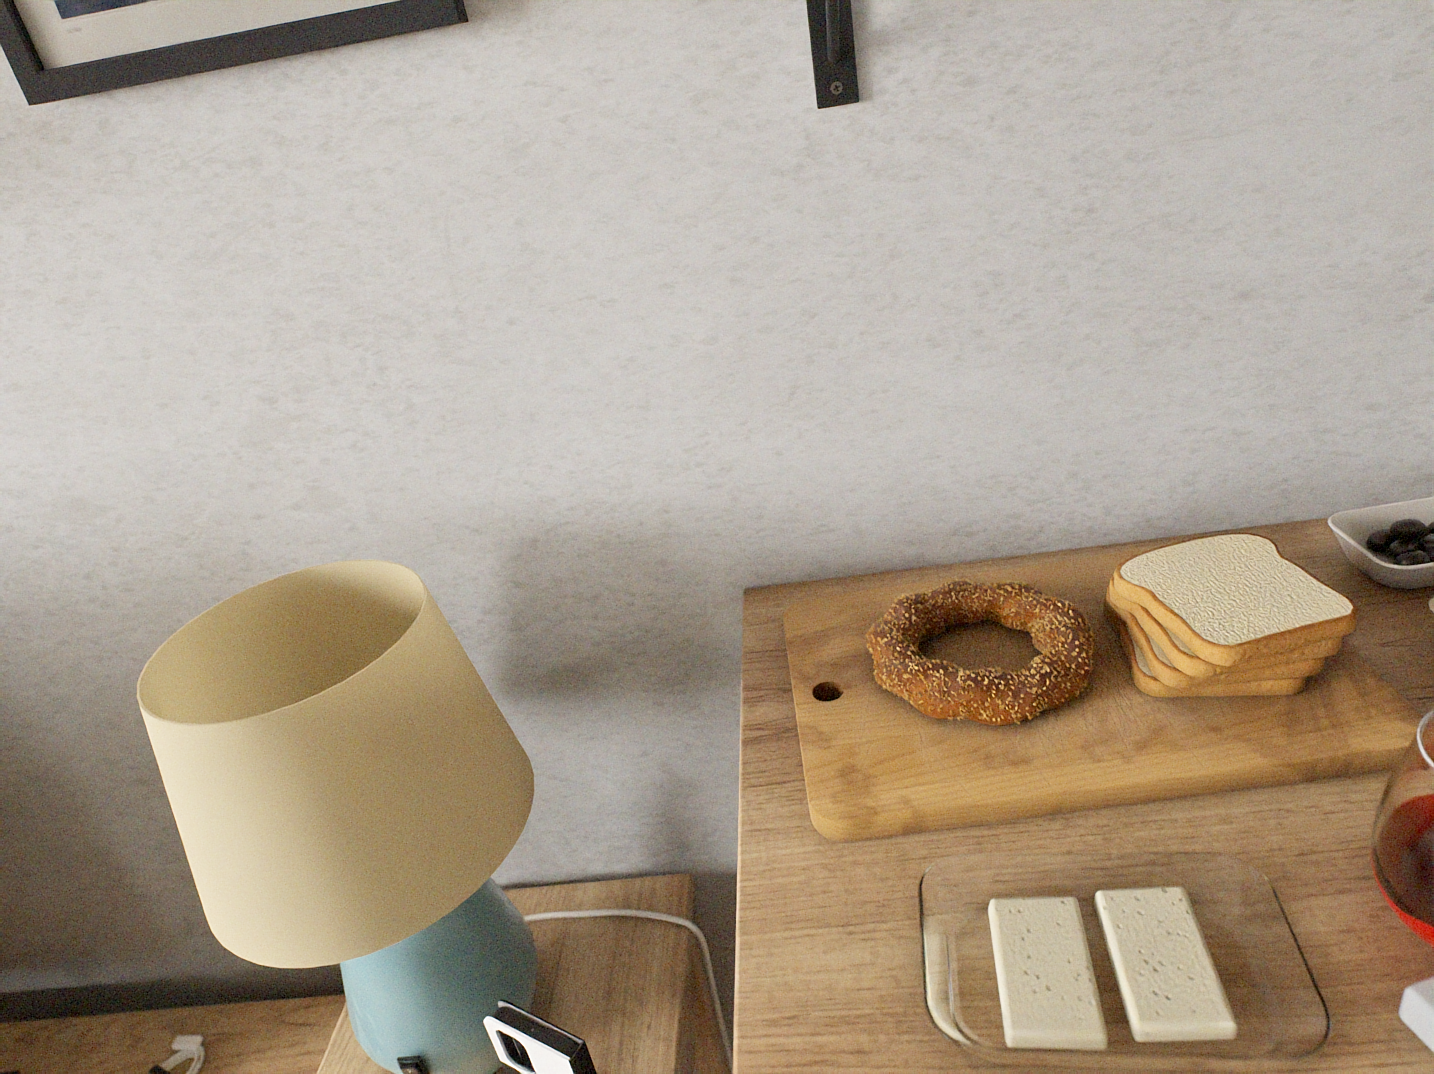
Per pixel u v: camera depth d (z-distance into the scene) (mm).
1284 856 504
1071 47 617
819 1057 452
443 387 747
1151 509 777
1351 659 598
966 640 680
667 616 845
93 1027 1061
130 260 707
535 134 655
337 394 753
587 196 673
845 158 655
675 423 755
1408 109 628
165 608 859
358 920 624
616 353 729
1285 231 668
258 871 608
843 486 777
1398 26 605
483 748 681
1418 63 615
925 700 609
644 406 749
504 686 890
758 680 710
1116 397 732
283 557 829
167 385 754
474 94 644
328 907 617
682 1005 852
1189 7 604
